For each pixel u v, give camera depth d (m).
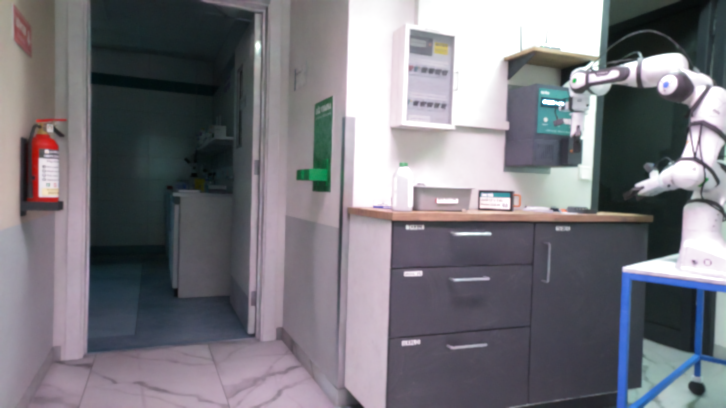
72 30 2.744
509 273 2.077
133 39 6.236
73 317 2.807
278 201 3.219
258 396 2.386
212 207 4.420
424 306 1.932
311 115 2.744
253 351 3.023
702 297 2.588
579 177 2.772
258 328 3.278
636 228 2.335
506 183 2.601
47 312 2.618
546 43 2.574
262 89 3.221
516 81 2.595
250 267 3.328
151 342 3.148
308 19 2.820
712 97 1.757
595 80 2.095
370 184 2.314
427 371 1.950
